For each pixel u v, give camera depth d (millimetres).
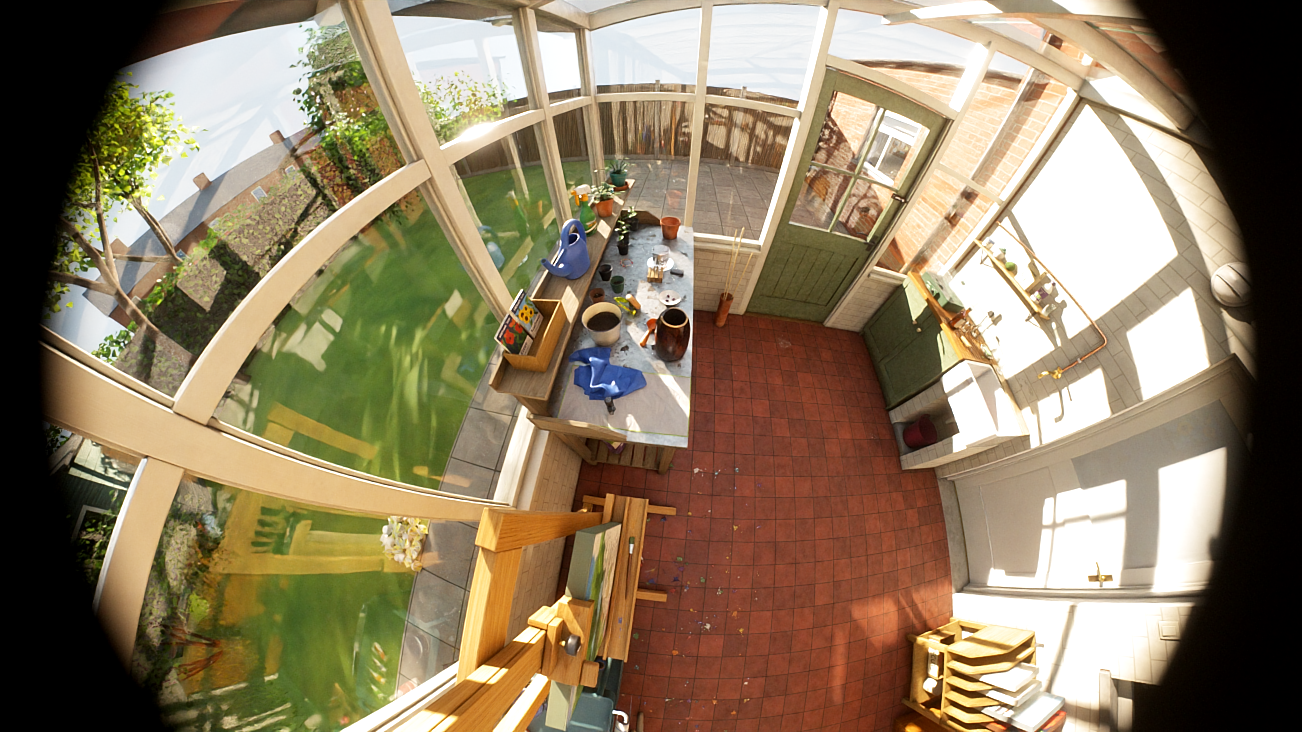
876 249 1549
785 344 2244
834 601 1120
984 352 1091
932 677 569
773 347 2226
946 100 1192
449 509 540
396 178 312
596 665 272
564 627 300
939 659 645
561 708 234
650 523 1496
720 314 2226
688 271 1419
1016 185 695
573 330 1193
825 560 1281
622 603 686
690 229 1686
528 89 626
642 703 857
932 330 1372
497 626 208
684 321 1025
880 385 1980
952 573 1018
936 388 1341
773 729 687
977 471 1164
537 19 509
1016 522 763
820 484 1568
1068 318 530
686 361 1092
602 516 838
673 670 980
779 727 689
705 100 1034
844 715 649
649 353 1116
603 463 1713
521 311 686
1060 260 535
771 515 1486
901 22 377
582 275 908
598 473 1675
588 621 315
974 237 1145
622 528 813
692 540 1431
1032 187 598
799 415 1867
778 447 1740
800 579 1236
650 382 1038
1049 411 639
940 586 992
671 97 1044
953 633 681
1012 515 811
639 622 1156
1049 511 557
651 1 621
